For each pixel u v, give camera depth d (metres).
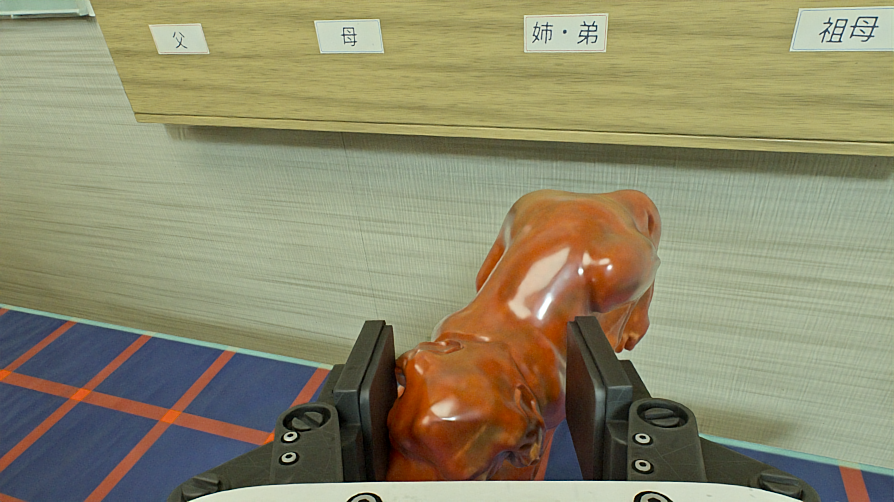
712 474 0.099
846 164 0.384
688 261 0.461
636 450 0.098
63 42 0.551
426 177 0.499
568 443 0.348
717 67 0.327
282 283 0.638
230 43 0.424
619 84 0.349
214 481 0.100
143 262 0.701
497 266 0.174
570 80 0.358
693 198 0.431
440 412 0.129
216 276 0.669
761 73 0.321
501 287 0.165
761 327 0.472
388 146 0.495
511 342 0.153
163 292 0.722
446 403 0.130
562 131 0.378
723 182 0.418
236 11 0.408
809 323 0.456
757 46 0.315
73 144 0.626
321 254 0.593
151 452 0.369
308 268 0.611
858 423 0.492
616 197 0.192
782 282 0.445
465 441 0.129
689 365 0.517
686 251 0.457
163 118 0.486
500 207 0.491
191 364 0.439
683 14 0.318
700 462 0.094
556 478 0.328
